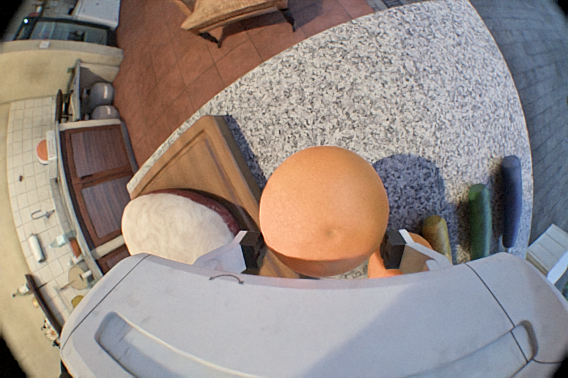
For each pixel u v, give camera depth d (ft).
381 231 0.265
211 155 0.705
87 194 3.152
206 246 0.604
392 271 0.471
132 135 5.041
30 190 1.816
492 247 0.526
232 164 0.687
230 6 2.042
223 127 0.699
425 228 0.562
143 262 0.217
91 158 3.462
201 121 0.681
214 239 0.616
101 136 3.875
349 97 0.595
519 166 0.346
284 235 0.262
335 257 0.249
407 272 0.271
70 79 2.897
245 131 0.728
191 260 0.602
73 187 2.763
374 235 0.254
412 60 0.489
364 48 0.529
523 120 0.348
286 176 0.285
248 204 0.710
